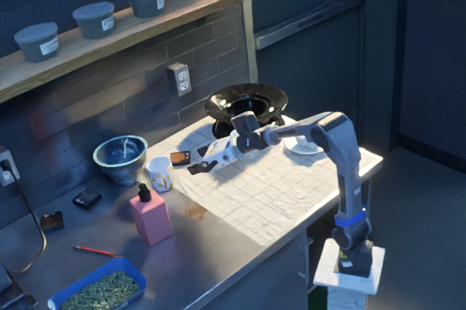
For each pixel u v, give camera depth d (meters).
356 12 2.805
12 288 1.155
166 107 1.890
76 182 1.743
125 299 1.314
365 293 1.310
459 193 2.838
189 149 1.863
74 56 1.341
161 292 1.328
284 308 1.661
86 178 1.765
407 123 3.135
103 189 1.723
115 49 1.404
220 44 1.952
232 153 1.506
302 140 1.744
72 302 1.312
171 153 1.827
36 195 1.653
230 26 1.952
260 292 1.523
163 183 1.655
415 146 3.168
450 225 2.642
